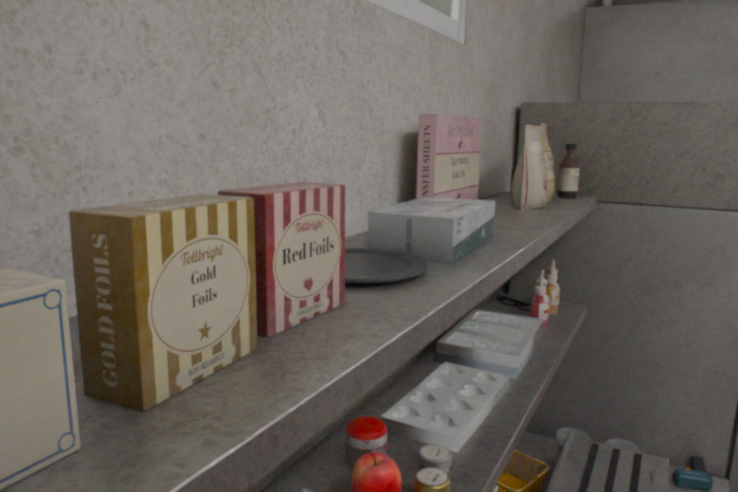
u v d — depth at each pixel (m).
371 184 0.982
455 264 0.737
